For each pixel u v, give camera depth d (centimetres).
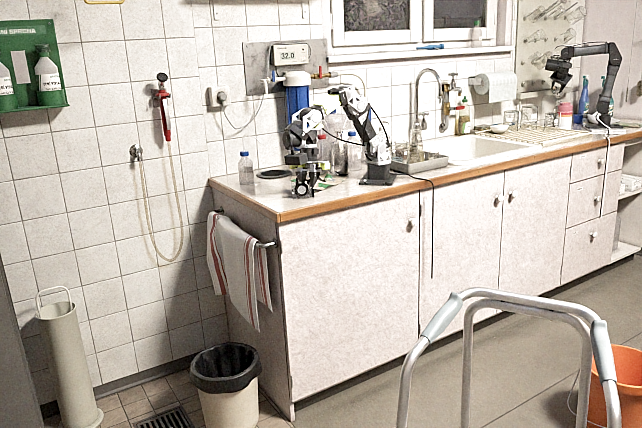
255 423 200.2
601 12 326.5
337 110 252.4
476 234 232.3
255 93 227.4
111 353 219.8
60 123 190.0
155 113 207.4
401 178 209.4
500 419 198.0
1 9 172.5
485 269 241.3
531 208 249.6
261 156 236.5
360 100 191.1
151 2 197.2
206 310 239.2
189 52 209.0
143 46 199.3
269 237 184.6
